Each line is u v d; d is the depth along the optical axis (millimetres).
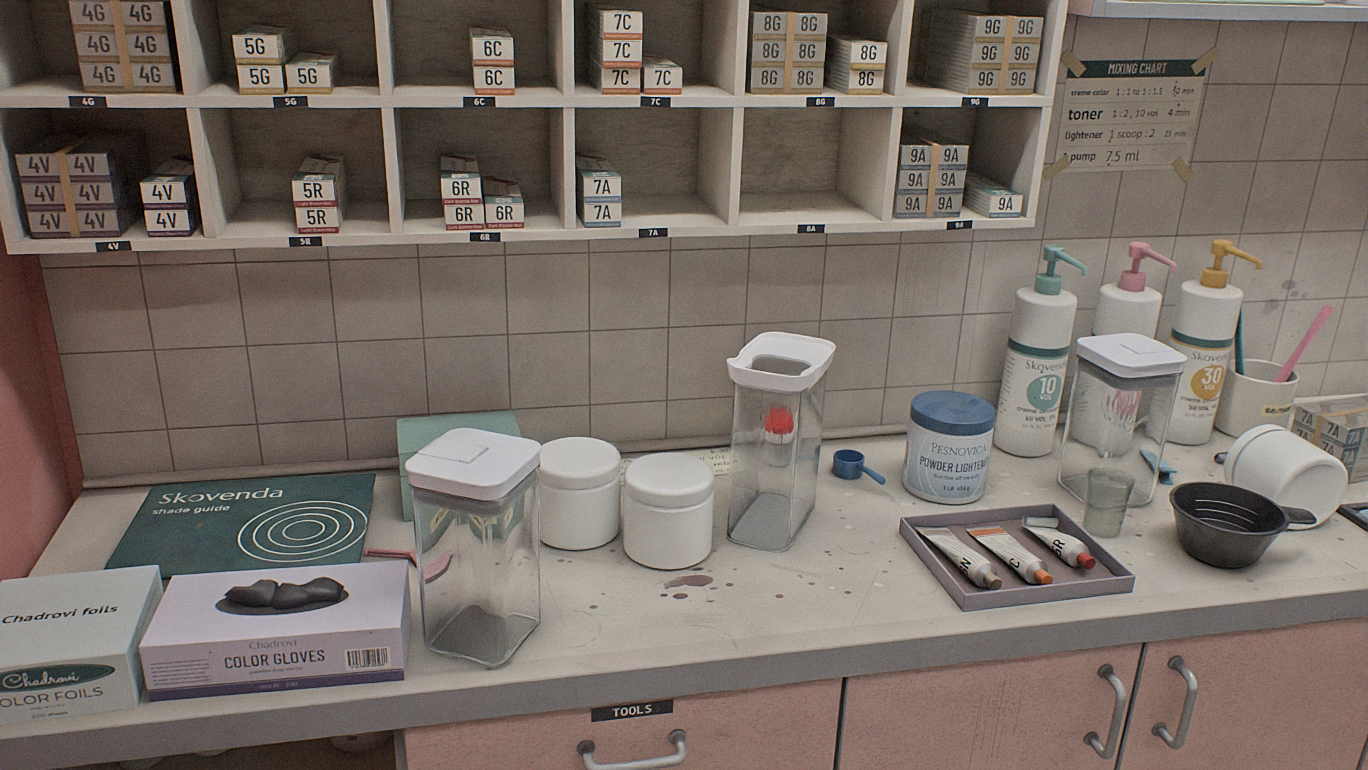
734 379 1220
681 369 1499
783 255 1467
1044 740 1255
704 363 1503
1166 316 1637
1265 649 1276
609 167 1263
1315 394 1756
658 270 1438
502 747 1095
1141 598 1215
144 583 1074
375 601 1057
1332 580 1262
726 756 1162
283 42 1132
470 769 1097
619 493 1288
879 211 1305
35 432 1284
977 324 1572
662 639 1118
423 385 1429
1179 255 1601
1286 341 1703
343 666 1026
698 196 1398
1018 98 1276
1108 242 1567
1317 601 1238
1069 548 1260
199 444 1395
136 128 1242
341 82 1212
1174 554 1306
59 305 1294
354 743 1341
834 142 1425
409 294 1379
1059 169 1505
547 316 1429
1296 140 1569
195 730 992
